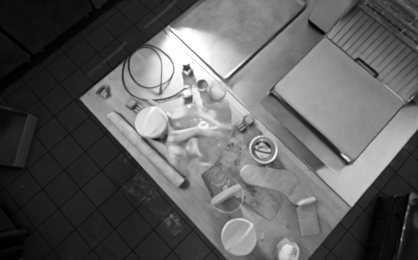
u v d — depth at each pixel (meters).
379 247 1.823
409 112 1.265
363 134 1.096
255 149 1.164
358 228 1.991
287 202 1.158
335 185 1.178
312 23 1.378
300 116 1.254
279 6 1.400
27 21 1.918
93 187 2.045
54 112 2.188
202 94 1.277
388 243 1.753
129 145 1.213
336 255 1.944
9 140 2.113
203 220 1.137
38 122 2.166
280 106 1.163
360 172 1.193
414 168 2.105
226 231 1.009
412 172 2.097
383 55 1.186
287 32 1.364
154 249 1.942
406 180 2.081
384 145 1.224
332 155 1.112
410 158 2.124
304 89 1.142
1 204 2.008
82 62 2.300
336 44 1.136
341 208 1.154
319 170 1.194
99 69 2.286
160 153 1.205
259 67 1.314
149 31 2.380
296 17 1.386
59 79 2.260
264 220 1.139
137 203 2.020
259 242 1.118
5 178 2.056
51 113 2.188
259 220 1.139
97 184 2.051
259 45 1.342
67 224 1.978
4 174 2.063
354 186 1.178
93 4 2.239
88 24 2.392
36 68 2.282
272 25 1.371
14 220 1.982
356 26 1.221
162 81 1.291
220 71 1.305
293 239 1.122
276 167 1.192
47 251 1.932
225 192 1.099
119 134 1.225
